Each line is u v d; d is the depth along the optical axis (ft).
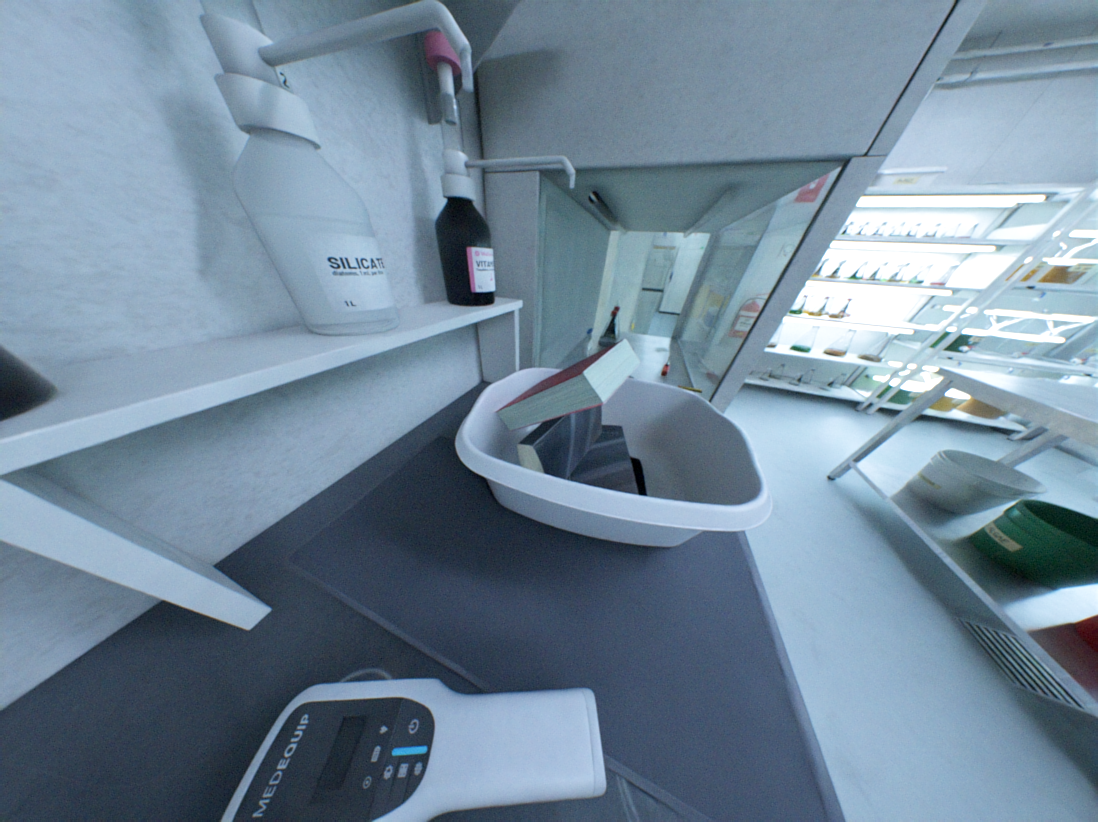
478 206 1.726
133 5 0.555
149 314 0.671
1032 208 5.581
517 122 1.450
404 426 1.620
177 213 0.671
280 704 0.644
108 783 0.539
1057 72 4.756
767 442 6.151
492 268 1.466
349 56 0.909
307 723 0.521
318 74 0.848
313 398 1.089
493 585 0.893
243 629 0.764
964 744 2.277
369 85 0.985
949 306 6.724
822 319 6.938
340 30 0.491
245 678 0.679
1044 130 5.094
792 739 0.634
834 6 0.948
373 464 1.373
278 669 0.696
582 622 0.816
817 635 2.907
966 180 5.705
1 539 0.399
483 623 0.800
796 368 8.821
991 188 4.964
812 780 0.584
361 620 0.797
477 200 1.702
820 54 1.010
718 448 1.119
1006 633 3.024
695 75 1.144
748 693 0.699
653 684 0.704
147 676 0.672
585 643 0.771
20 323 0.533
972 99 5.179
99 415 0.432
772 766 0.598
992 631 3.035
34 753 0.565
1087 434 2.536
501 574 0.926
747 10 1.013
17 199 0.503
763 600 0.907
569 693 0.582
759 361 9.106
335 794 0.459
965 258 6.225
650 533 0.903
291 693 0.660
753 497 0.764
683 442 1.389
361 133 1.002
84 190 0.558
